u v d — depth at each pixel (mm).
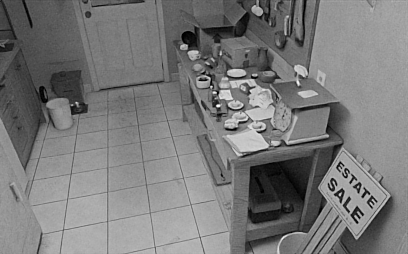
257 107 2024
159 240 2273
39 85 3955
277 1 2100
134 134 3339
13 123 2672
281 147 1688
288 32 2038
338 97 1720
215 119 1925
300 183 2324
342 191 1659
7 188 1843
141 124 3489
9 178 1890
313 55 1892
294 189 2358
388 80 1360
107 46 3896
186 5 3844
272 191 2127
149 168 2900
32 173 2890
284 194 2321
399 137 1351
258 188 2153
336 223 1692
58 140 3291
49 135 3369
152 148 3137
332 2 1643
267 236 2157
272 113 1951
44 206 2565
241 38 2594
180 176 2803
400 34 1263
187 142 3200
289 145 1700
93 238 2303
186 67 2553
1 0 3256
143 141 3238
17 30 3573
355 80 1565
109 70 4063
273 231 2142
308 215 2071
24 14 3505
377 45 1390
